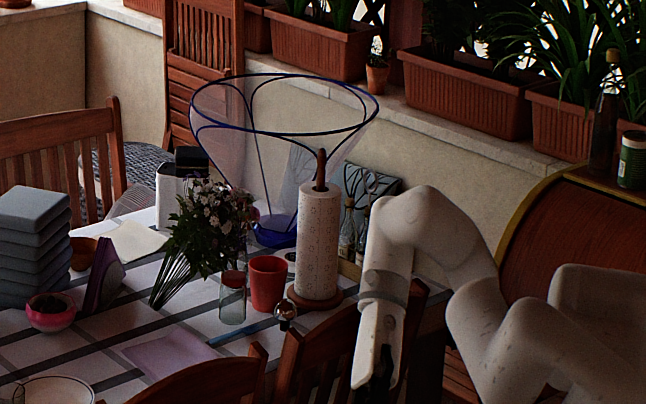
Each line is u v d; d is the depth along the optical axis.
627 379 1.664
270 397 3.071
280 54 4.762
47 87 5.681
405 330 3.253
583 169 3.447
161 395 2.733
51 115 4.393
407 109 4.258
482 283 1.815
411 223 1.909
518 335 1.694
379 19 4.595
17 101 5.606
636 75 3.600
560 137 3.791
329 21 4.691
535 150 3.886
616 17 3.608
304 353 2.980
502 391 1.731
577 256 3.223
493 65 4.037
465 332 1.796
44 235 3.292
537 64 4.055
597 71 3.663
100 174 4.537
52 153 4.414
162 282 3.332
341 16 4.500
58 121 4.410
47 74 5.664
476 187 4.039
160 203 3.792
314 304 3.334
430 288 3.450
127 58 5.518
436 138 4.119
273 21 4.747
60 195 3.413
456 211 1.928
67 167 4.453
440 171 4.152
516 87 3.873
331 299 3.353
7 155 4.307
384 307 1.929
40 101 5.677
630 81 3.594
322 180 3.296
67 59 5.707
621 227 3.202
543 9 3.951
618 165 3.472
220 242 3.219
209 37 4.962
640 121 3.636
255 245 3.714
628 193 3.291
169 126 5.265
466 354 1.793
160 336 3.218
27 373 3.056
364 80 4.555
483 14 4.144
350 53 4.477
